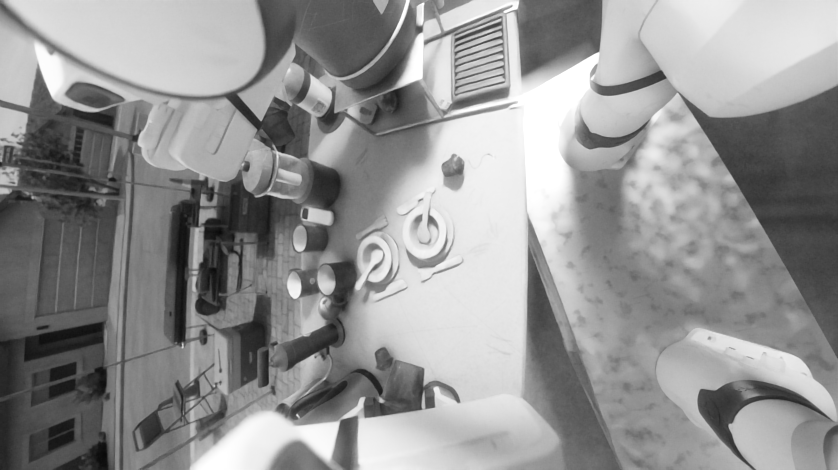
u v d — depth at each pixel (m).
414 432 0.121
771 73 0.116
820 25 0.097
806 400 0.219
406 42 0.344
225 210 2.791
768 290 0.310
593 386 0.418
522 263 0.396
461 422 0.127
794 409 0.207
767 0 0.106
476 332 0.427
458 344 0.442
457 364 0.440
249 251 2.370
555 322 0.966
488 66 0.439
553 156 0.482
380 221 0.547
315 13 0.247
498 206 0.422
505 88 0.408
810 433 0.180
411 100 0.532
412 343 0.492
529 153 0.507
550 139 0.486
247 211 1.976
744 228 0.328
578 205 0.454
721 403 0.256
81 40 0.051
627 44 0.212
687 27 0.142
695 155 0.363
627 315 0.401
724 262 0.338
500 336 0.405
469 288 0.439
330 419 0.405
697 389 0.294
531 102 0.509
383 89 0.383
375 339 0.542
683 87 0.165
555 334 0.962
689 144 0.368
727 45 0.127
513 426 0.118
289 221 1.995
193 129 0.177
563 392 0.928
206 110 0.180
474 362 0.424
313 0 0.233
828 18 0.095
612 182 0.425
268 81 0.229
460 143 0.465
